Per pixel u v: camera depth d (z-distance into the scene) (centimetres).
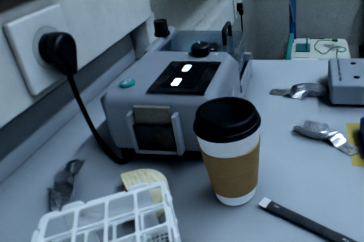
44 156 46.2
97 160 44.9
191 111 39.8
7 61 36.5
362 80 51.9
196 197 38.3
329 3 230.3
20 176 42.9
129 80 42.2
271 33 244.8
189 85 41.2
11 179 42.5
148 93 40.9
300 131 47.3
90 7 50.1
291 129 48.7
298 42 159.5
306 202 36.9
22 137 44.8
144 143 41.3
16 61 37.6
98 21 52.0
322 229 33.0
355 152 43.4
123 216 28.8
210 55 49.2
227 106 34.8
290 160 42.9
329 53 146.4
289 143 45.9
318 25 238.1
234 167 33.3
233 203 36.4
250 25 220.4
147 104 40.4
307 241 32.7
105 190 40.0
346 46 153.3
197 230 34.4
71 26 46.2
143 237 30.0
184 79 42.6
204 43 49.3
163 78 43.2
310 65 66.8
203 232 34.2
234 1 147.7
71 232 27.6
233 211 36.3
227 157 32.6
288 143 45.9
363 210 35.5
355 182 39.1
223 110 34.1
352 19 233.4
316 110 52.6
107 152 45.4
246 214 35.9
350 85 51.2
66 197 39.2
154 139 40.9
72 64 41.5
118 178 41.7
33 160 45.5
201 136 32.2
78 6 47.5
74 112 54.7
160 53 50.6
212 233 34.0
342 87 51.3
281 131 48.4
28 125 45.8
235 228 34.4
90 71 58.5
